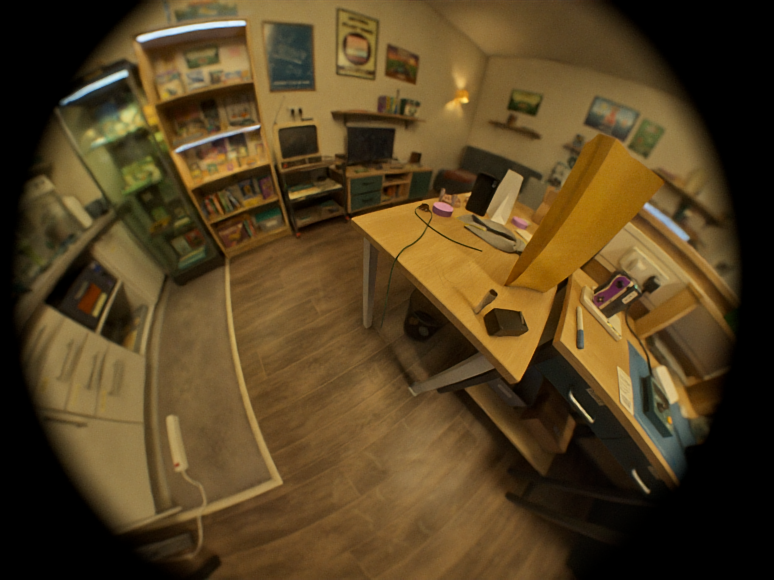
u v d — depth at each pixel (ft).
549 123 4.351
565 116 3.638
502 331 0.829
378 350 3.160
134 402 1.164
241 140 3.246
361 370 2.886
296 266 4.474
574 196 0.559
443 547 0.927
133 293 2.086
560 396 1.819
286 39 1.970
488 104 5.994
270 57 2.153
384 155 5.825
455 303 1.051
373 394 2.619
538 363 0.962
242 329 3.132
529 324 0.957
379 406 2.490
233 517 0.943
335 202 6.109
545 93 3.690
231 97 2.345
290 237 5.341
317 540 0.989
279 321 3.373
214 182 3.489
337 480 1.662
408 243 1.435
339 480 1.665
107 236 1.436
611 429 0.455
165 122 1.569
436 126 6.497
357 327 3.453
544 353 0.903
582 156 0.455
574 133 3.732
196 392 2.094
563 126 3.945
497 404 1.917
